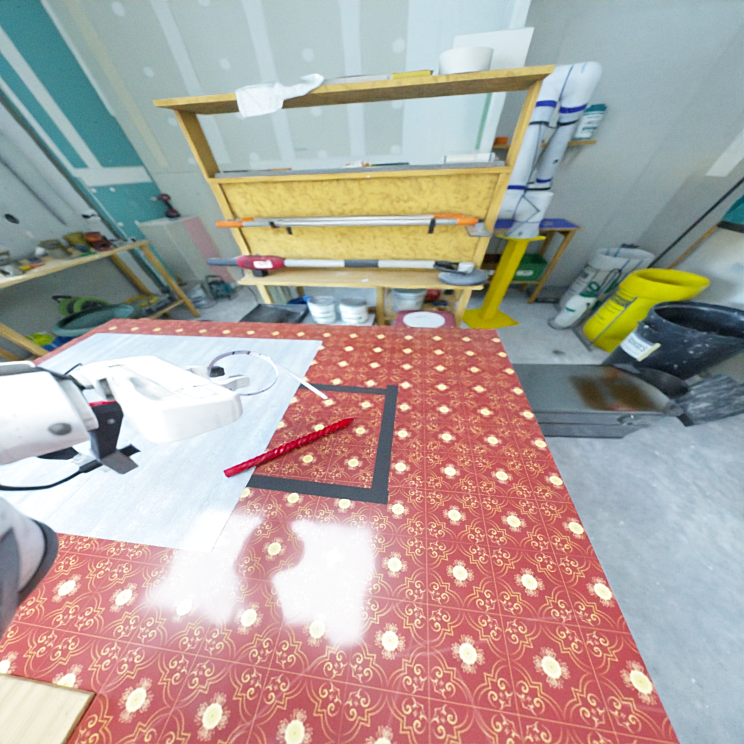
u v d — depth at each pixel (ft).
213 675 0.991
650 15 4.753
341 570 1.231
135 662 1.025
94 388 0.871
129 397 0.671
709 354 4.284
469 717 0.896
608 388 4.053
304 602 1.146
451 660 0.999
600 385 4.111
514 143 3.193
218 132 6.883
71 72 6.001
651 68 5.229
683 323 5.172
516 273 7.920
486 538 1.312
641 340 4.863
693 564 3.126
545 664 0.983
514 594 1.142
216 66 5.899
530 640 1.033
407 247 4.364
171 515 1.451
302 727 0.893
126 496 1.545
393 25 5.120
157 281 8.803
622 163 6.447
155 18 5.447
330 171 3.630
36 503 1.532
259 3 5.117
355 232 4.274
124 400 0.693
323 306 4.719
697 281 5.217
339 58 5.559
